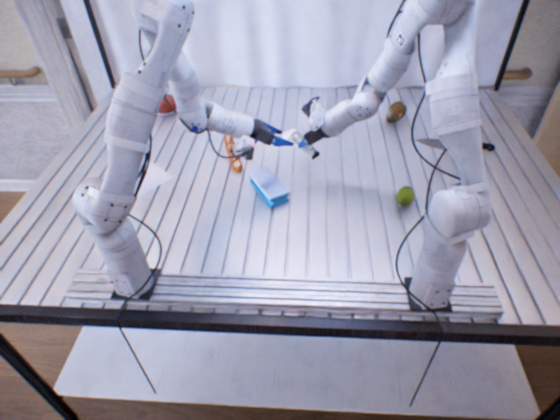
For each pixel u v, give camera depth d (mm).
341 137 1646
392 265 1146
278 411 1735
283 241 1223
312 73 1946
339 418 1708
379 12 1754
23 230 1284
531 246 1185
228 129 1123
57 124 2517
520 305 1036
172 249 1209
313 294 1040
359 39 1844
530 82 2162
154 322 1040
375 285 1057
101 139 1677
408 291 965
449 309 990
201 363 1665
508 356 1655
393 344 1708
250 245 1214
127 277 977
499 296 1058
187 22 795
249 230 1262
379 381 1592
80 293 1059
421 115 1764
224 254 1189
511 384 1569
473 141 783
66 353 1956
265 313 1037
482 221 802
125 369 1652
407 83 1965
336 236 1233
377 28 1800
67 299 1082
